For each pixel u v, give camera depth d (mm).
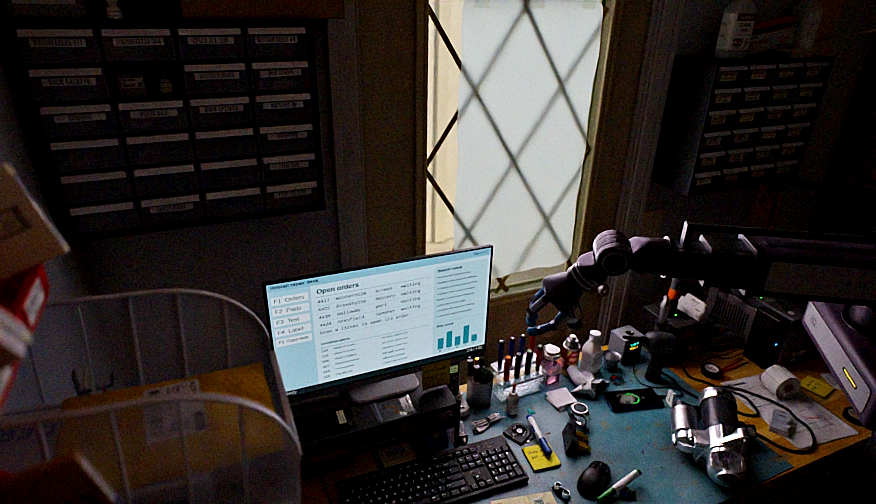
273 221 1371
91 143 998
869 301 980
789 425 1472
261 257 1397
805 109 1763
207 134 1071
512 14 1433
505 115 1548
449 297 1276
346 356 1226
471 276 1277
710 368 1687
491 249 1270
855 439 1455
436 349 1324
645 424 1488
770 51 1689
